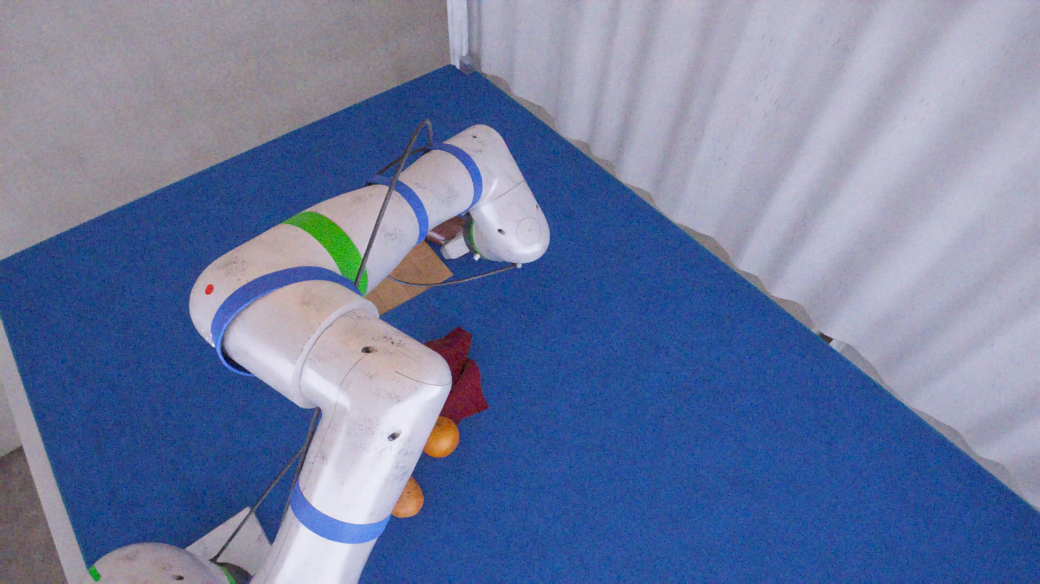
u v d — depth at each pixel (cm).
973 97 75.9
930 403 103.7
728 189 118.7
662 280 122.7
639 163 133.8
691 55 108.1
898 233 92.9
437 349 107.9
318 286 55.0
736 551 90.9
